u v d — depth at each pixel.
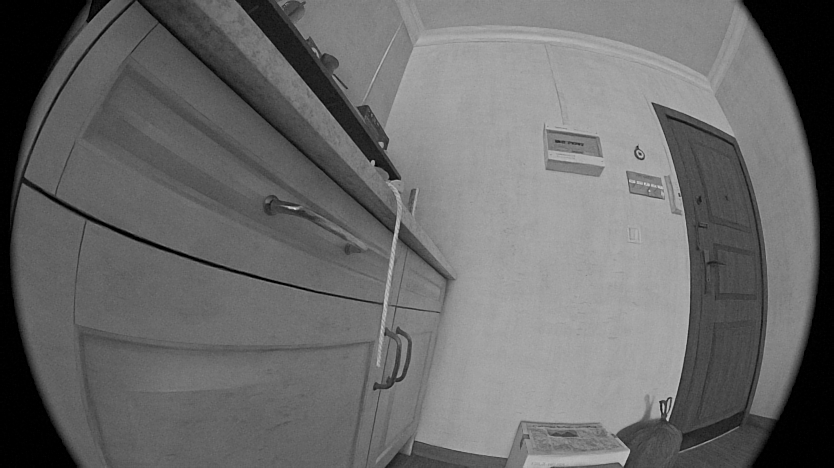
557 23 1.243
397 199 0.412
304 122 0.215
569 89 1.244
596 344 0.865
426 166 1.354
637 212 0.947
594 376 0.822
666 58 0.954
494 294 1.071
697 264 0.737
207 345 0.163
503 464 0.800
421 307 0.792
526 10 1.235
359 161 0.310
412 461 0.857
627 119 1.075
